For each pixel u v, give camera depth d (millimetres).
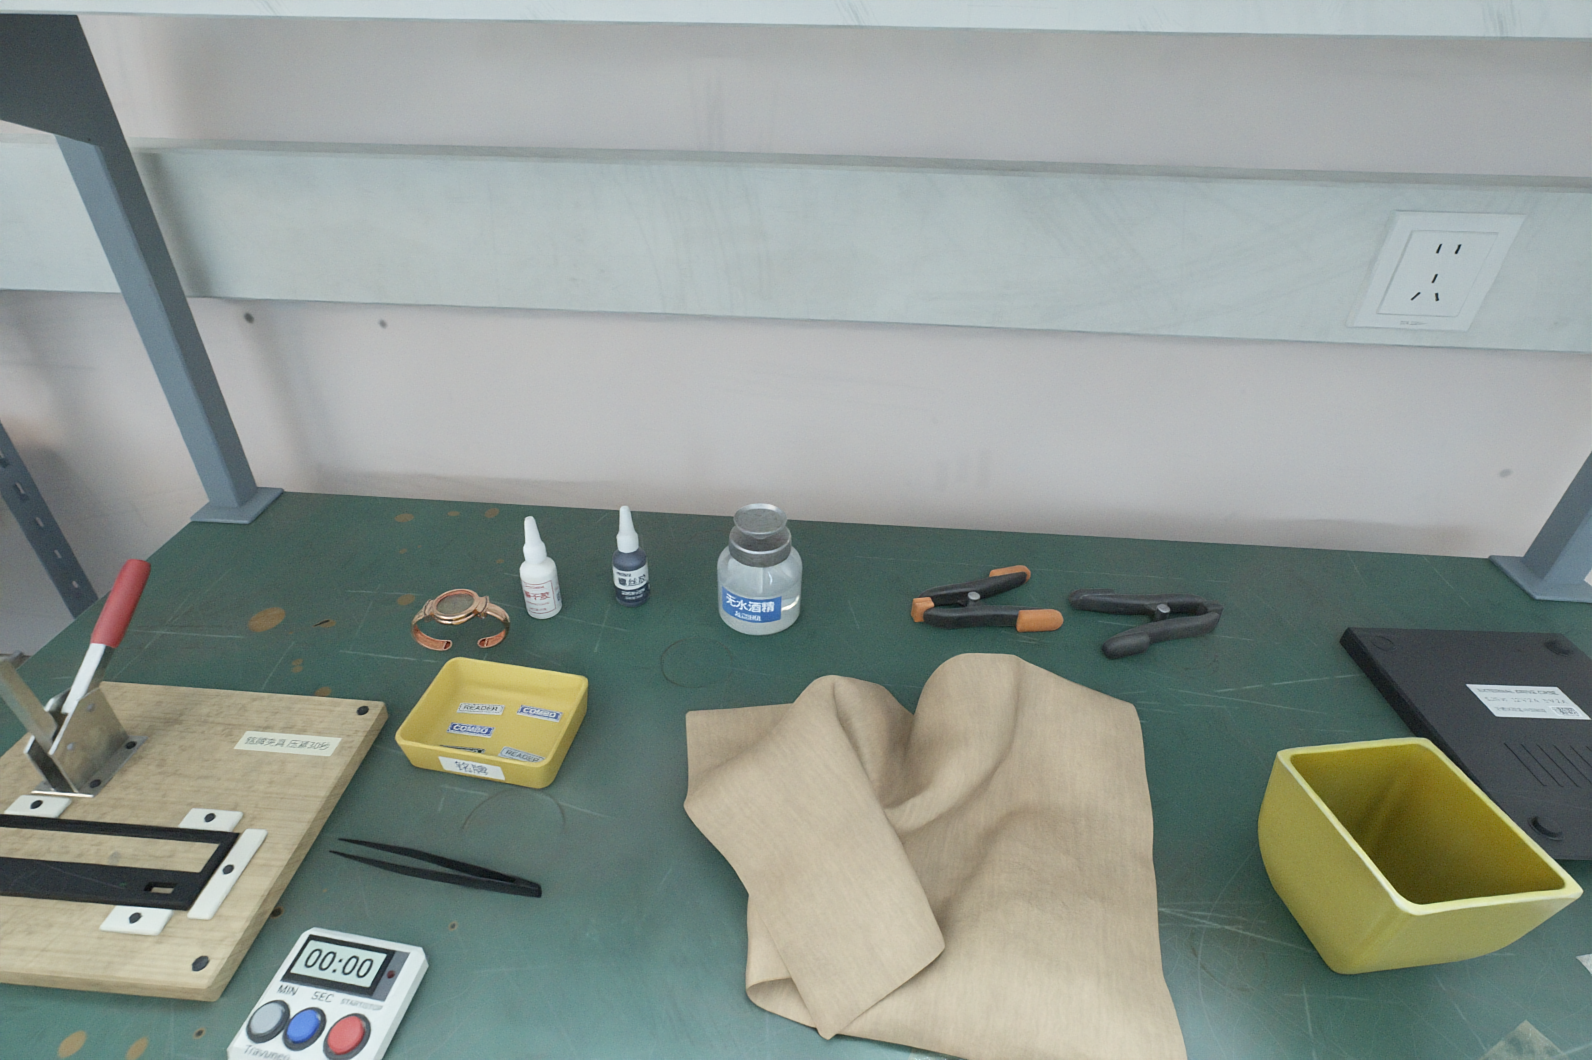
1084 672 588
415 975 394
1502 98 580
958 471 779
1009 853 450
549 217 635
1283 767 412
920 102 612
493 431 797
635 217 630
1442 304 606
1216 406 722
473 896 442
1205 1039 386
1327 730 545
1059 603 651
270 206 648
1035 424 746
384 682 572
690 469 802
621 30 602
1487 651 587
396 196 635
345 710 531
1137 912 433
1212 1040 386
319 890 444
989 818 482
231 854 440
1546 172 603
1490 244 581
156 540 908
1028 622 616
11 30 511
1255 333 638
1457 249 586
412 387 778
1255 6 322
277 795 476
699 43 603
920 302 647
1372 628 606
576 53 613
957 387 733
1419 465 736
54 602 974
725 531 729
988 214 607
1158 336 693
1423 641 595
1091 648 608
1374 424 719
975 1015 375
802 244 630
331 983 385
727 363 739
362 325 748
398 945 405
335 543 707
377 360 766
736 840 435
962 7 330
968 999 378
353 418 802
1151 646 611
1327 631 626
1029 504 792
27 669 579
